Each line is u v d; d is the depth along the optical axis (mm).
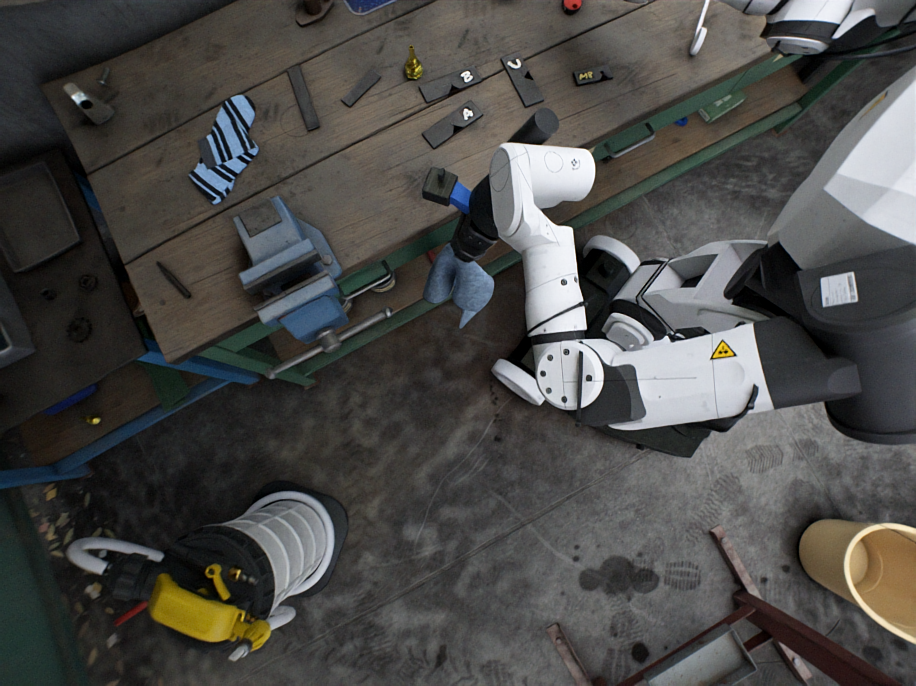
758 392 478
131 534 1718
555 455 1746
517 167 595
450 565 1698
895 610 1526
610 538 1703
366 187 987
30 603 1534
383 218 977
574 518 1714
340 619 1672
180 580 1073
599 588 1679
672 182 1896
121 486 1744
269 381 1796
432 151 997
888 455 1734
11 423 1063
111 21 1005
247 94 1021
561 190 635
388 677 1642
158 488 1745
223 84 1026
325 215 979
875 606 1546
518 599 1676
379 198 983
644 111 1007
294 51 1036
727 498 1718
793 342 461
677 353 528
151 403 1607
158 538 1716
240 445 1762
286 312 786
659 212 1878
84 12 978
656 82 1017
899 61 1960
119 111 1020
